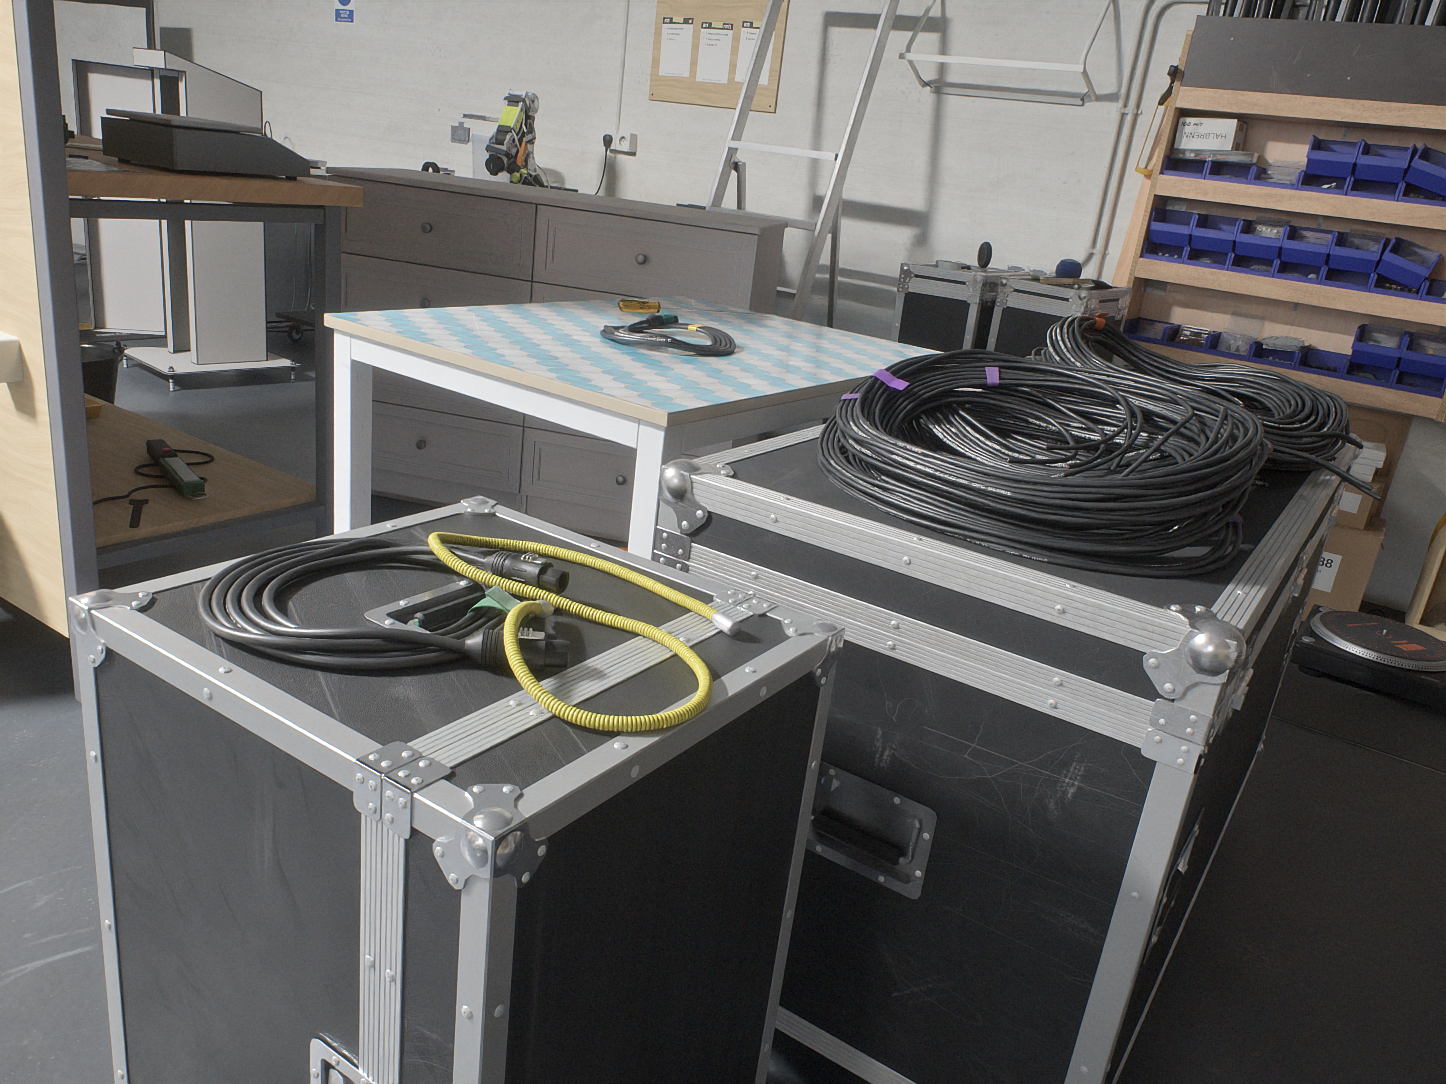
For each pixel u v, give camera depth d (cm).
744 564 113.9
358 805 65.8
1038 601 97.2
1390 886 191.9
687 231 276.1
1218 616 94.3
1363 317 322.2
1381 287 312.6
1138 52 340.9
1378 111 294.3
